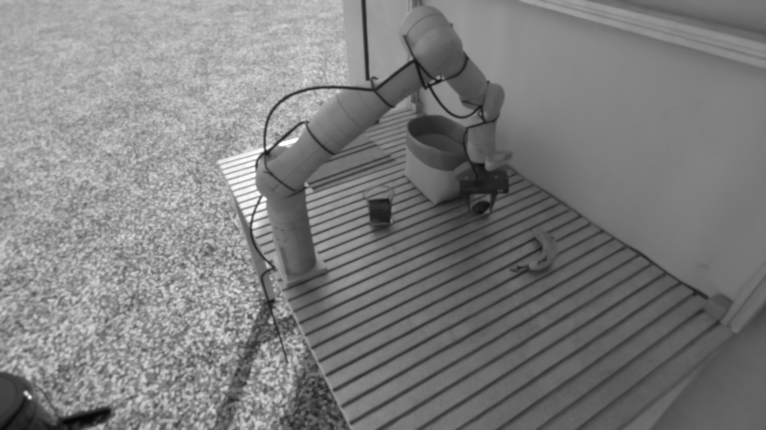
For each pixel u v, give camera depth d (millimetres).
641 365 875
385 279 1079
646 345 911
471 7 1368
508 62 1307
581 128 1159
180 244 2358
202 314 1976
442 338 939
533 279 1066
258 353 1807
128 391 1686
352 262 1142
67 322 1958
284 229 979
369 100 781
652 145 997
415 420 800
